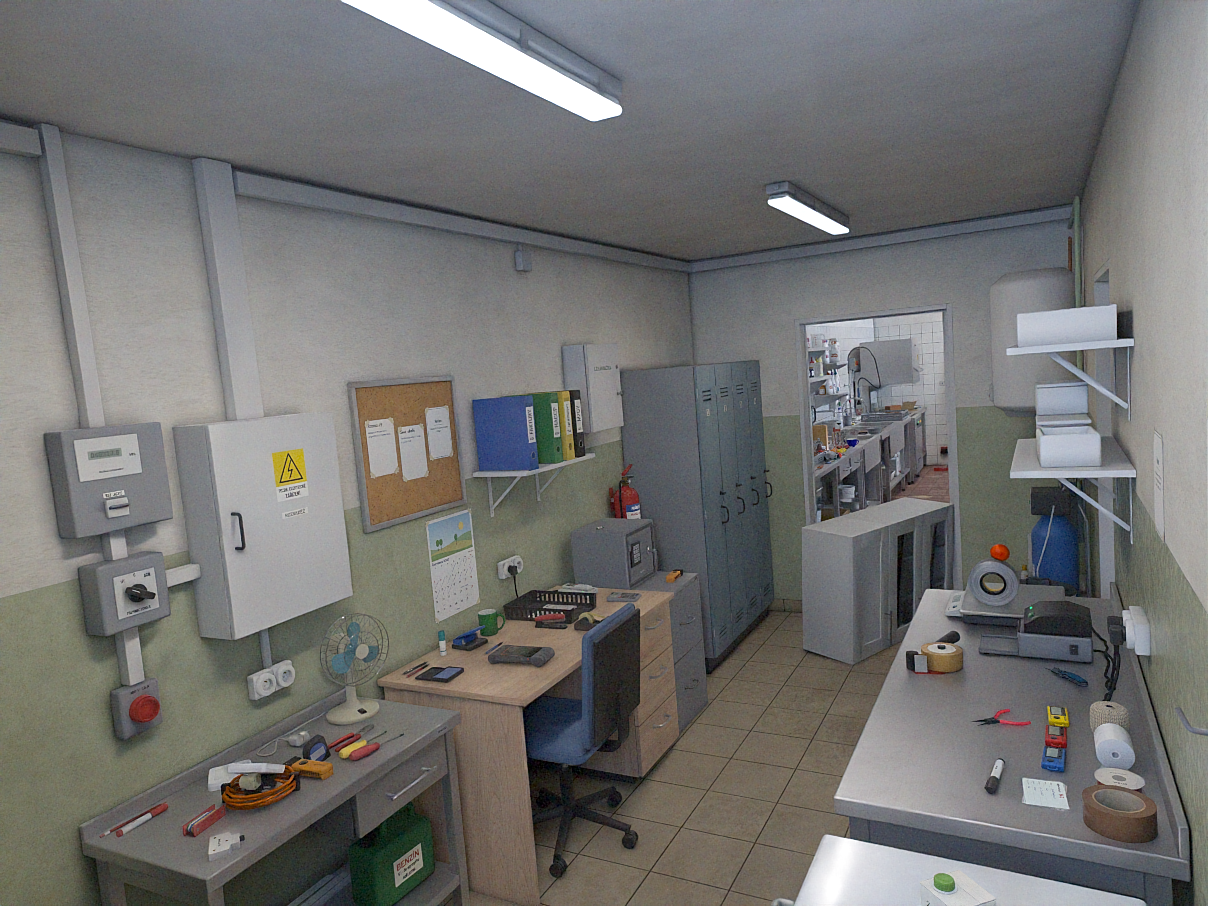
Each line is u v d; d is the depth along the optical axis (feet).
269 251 8.852
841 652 15.947
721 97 7.459
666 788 11.776
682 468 15.578
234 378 8.256
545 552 13.549
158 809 7.325
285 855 8.861
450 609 11.354
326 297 9.532
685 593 13.800
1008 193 13.891
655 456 15.808
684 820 10.928
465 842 9.776
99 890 7.172
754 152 9.559
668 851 10.275
